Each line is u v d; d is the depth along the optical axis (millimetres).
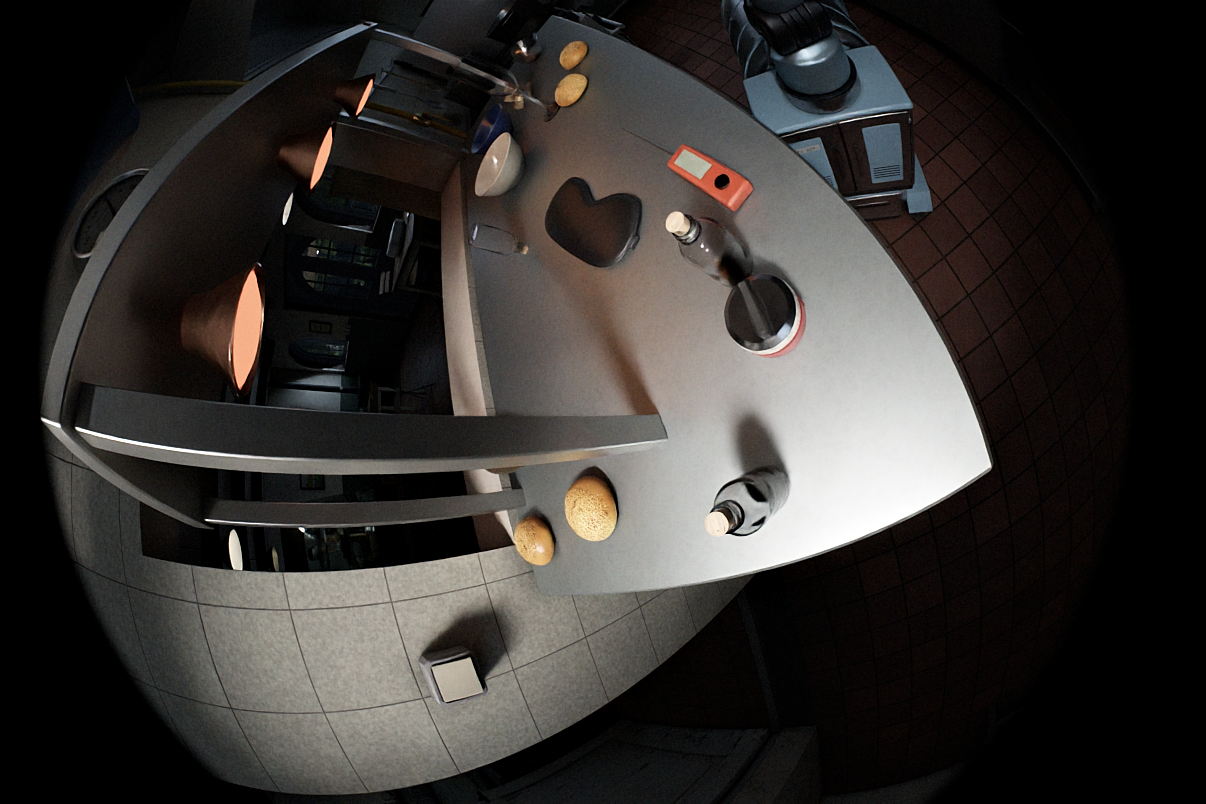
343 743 155
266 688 139
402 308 5315
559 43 586
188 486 156
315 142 324
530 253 538
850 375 199
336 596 291
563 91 469
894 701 430
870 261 186
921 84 513
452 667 299
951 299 620
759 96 575
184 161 84
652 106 357
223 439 92
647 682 1306
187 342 160
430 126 936
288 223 2816
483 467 208
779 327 211
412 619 339
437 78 1332
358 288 4543
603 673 447
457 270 806
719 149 287
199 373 203
